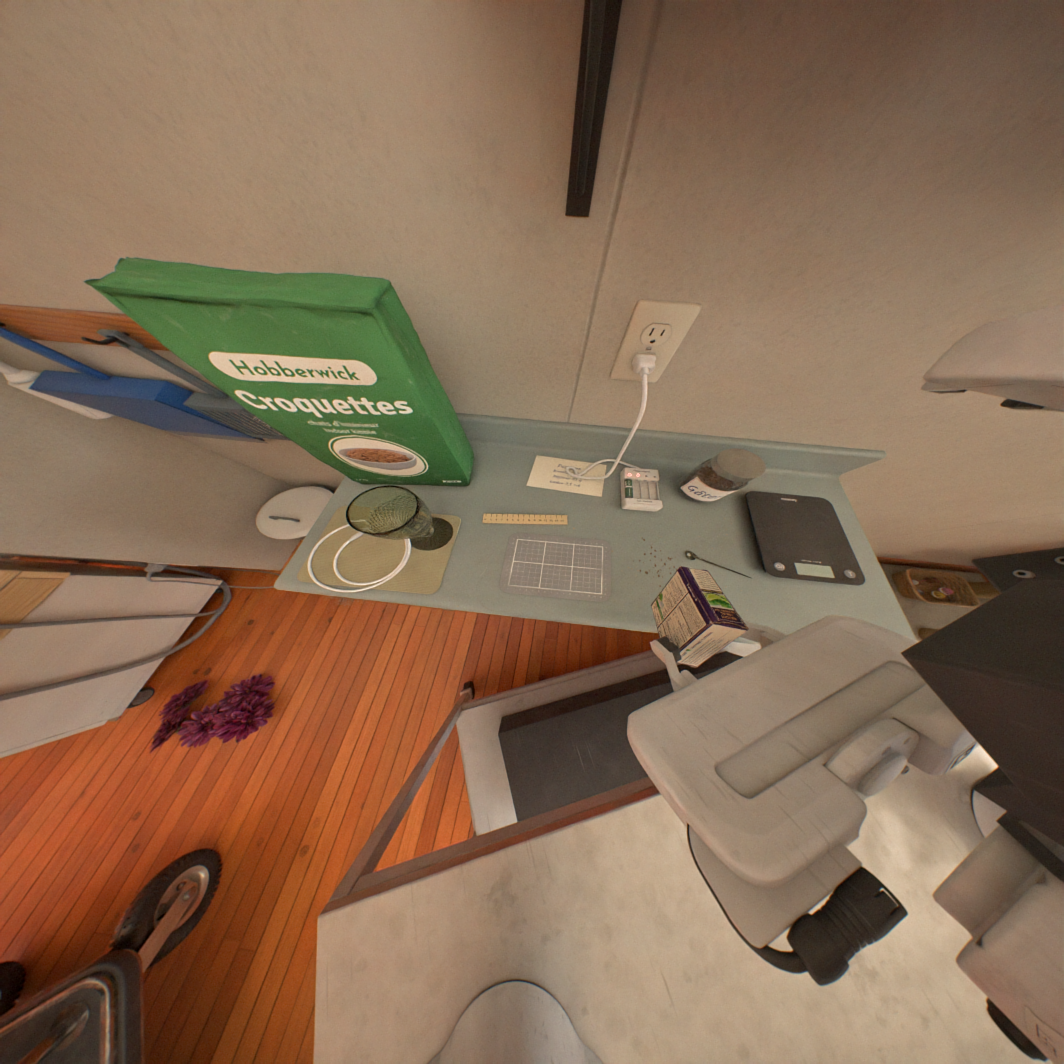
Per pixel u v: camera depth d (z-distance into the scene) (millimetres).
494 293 286
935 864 329
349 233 248
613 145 183
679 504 501
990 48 140
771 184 192
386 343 231
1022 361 128
